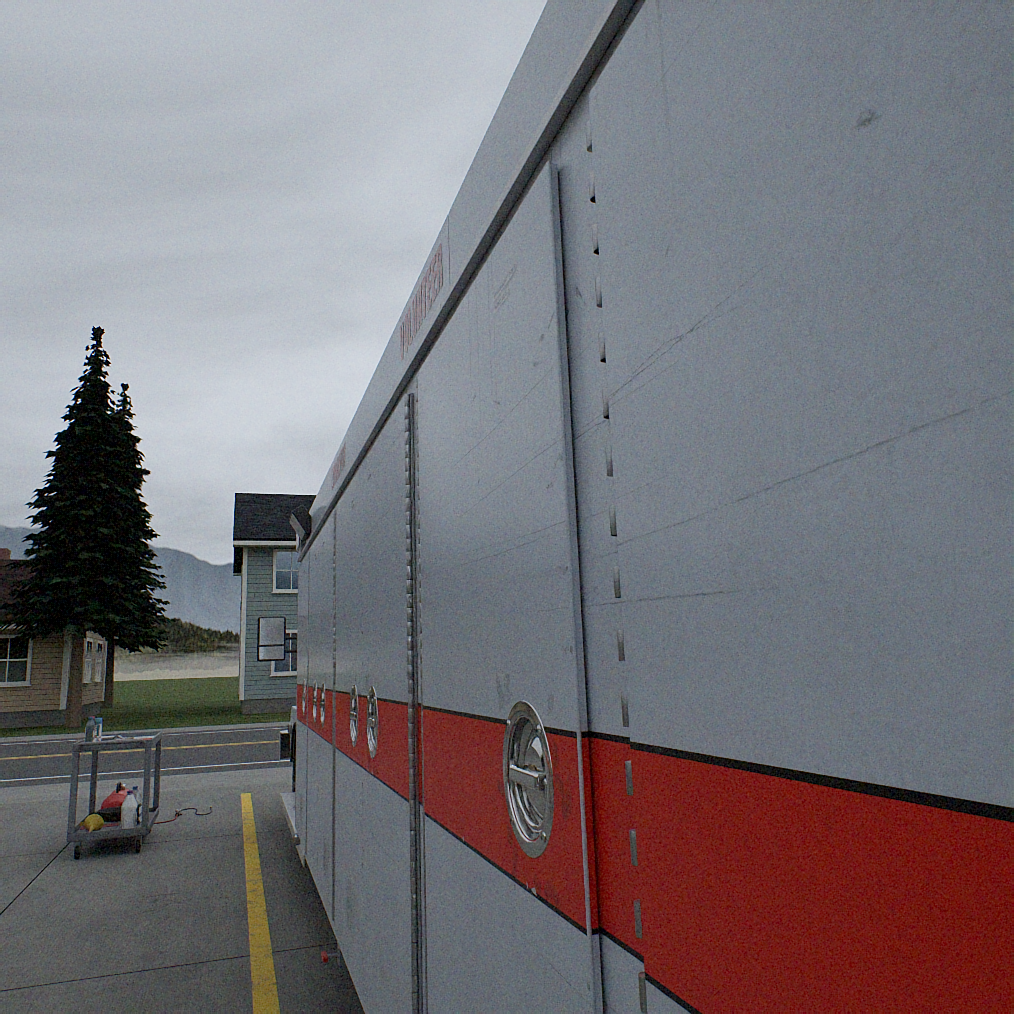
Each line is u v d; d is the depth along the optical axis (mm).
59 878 5481
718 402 524
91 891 5117
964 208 348
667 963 565
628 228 653
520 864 856
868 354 399
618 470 659
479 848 997
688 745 547
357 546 2084
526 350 881
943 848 349
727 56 524
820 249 435
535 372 852
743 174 504
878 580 389
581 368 772
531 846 821
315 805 2942
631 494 636
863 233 405
